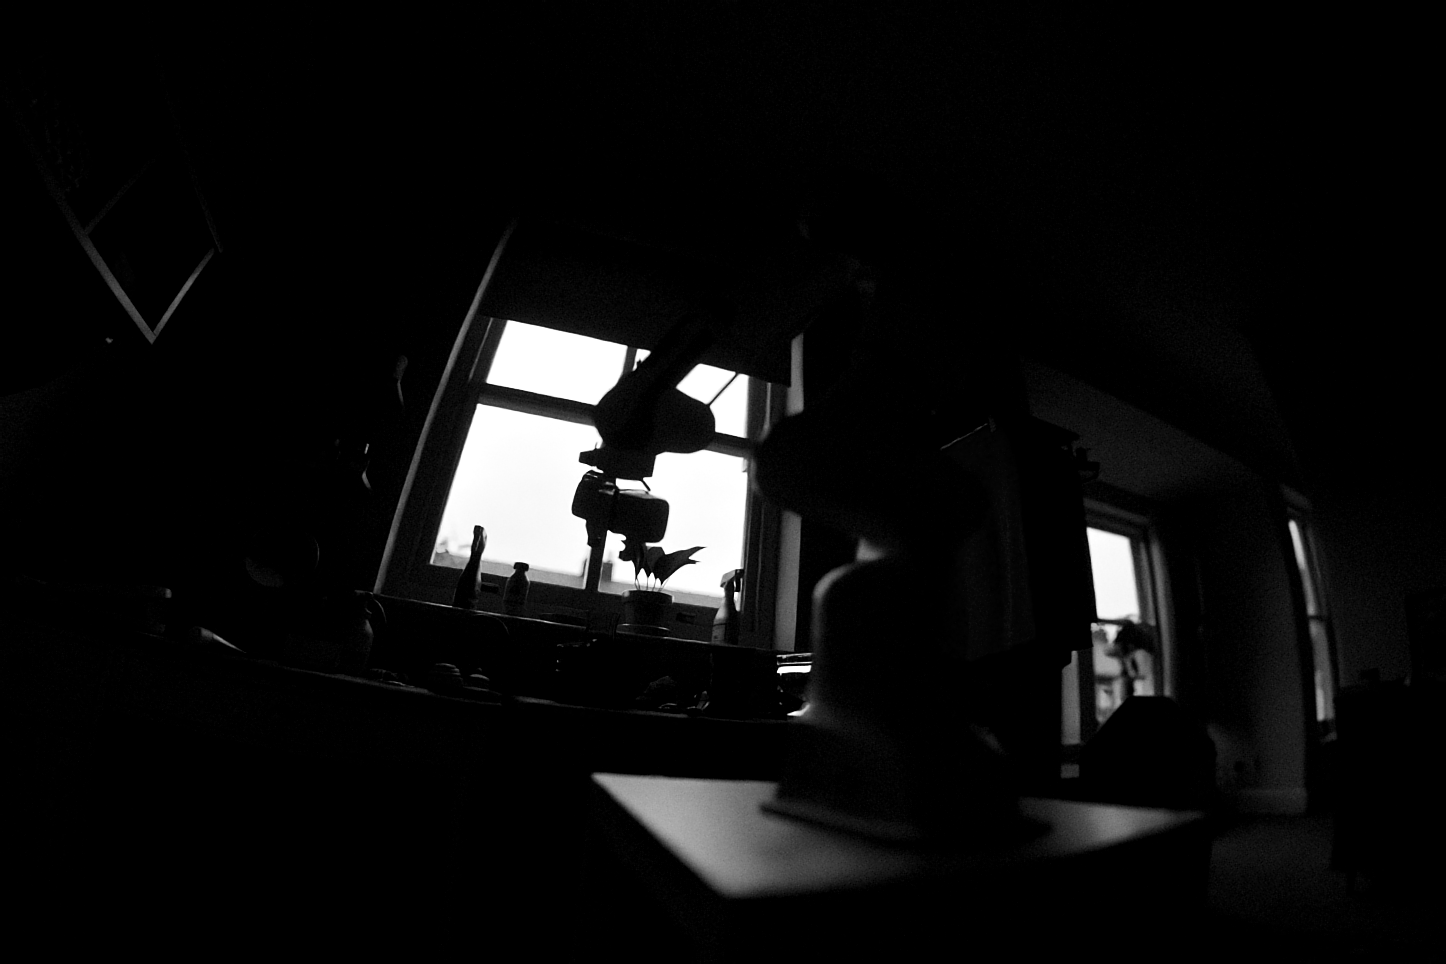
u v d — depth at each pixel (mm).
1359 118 944
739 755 887
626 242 1853
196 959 560
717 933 216
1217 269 1879
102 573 1008
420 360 1438
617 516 902
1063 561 1214
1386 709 1066
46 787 528
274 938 639
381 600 1179
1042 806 427
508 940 679
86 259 504
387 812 1030
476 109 1684
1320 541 1693
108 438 957
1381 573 1406
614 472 879
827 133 1707
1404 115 823
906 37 1298
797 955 212
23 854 469
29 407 694
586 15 1329
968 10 1161
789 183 1950
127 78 431
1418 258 1221
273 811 839
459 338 1532
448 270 1559
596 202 1831
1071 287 2222
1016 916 245
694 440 818
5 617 591
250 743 674
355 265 1457
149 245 736
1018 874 253
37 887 457
